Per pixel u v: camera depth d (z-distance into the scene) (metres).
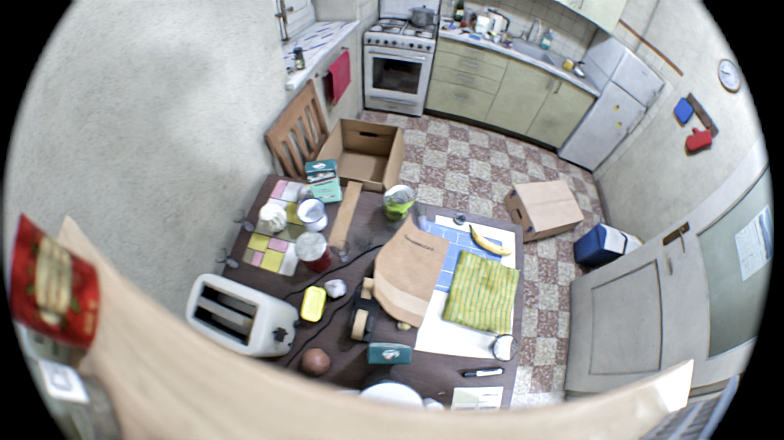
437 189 1.777
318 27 1.180
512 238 0.782
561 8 1.105
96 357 0.065
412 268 0.714
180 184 0.465
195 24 0.302
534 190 1.592
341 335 0.621
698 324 0.289
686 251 0.475
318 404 0.089
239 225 0.781
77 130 0.125
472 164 1.919
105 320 0.083
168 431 0.062
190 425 0.070
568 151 1.922
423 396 0.549
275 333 0.469
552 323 1.334
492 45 1.328
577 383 0.996
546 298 1.418
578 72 1.291
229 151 0.636
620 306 0.897
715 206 0.284
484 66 1.529
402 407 0.099
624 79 1.012
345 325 0.635
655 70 0.810
